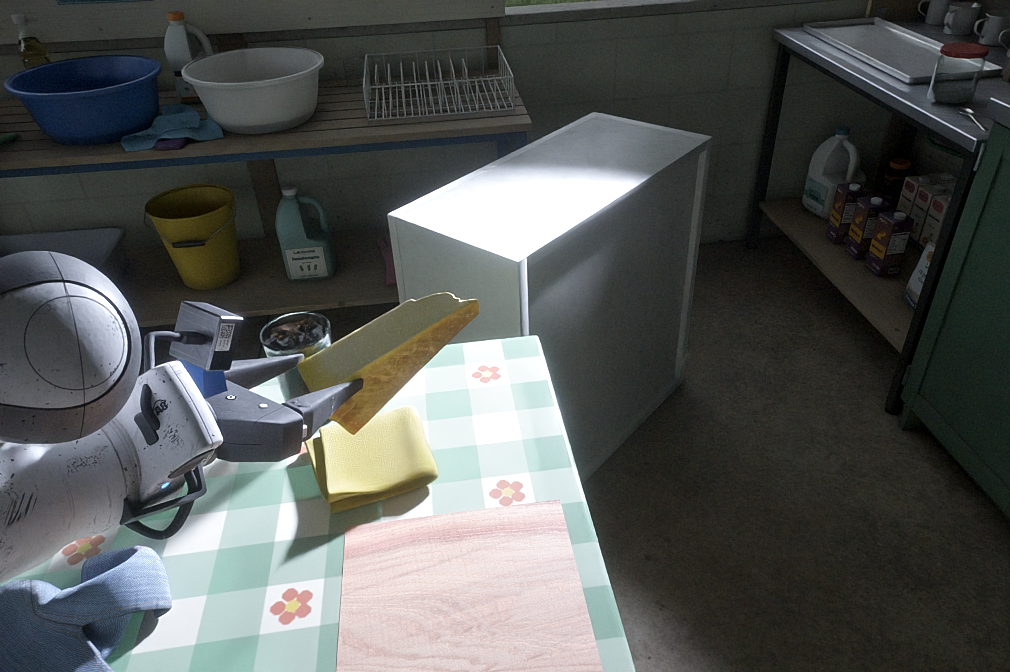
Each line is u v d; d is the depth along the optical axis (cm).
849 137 261.5
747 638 158.3
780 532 180.6
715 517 184.9
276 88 196.9
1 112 225.7
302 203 234.4
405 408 103.0
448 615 79.0
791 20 255.5
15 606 79.7
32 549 44.6
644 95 262.8
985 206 166.2
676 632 159.9
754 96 268.4
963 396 179.4
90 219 261.4
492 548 85.9
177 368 49.7
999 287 164.6
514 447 99.4
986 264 167.6
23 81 204.7
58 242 249.3
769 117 266.6
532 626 77.6
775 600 165.5
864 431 208.2
